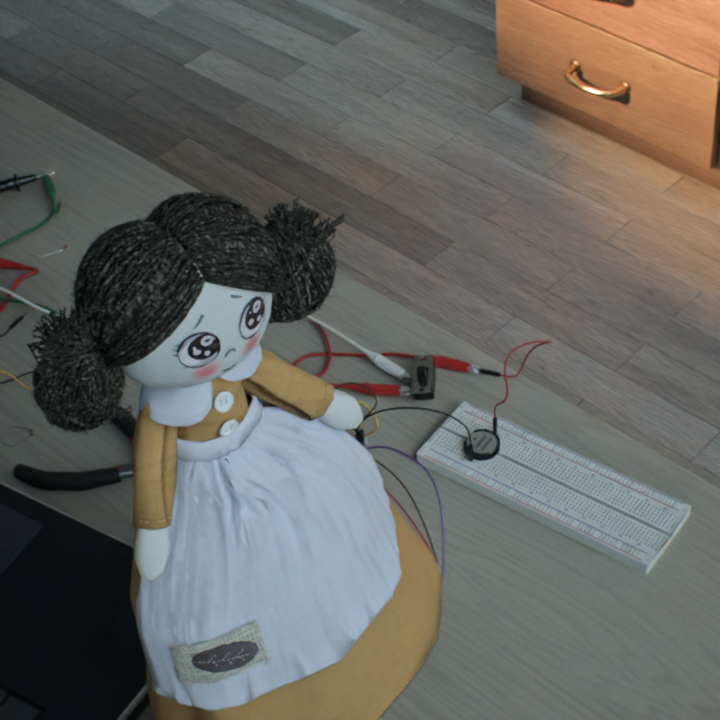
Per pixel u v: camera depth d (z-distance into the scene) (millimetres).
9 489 964
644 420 2022
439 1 2822
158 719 735
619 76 2304
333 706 722
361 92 2621
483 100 2579
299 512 650
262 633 672
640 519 921
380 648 728
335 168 2469
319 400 654
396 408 935
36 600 898
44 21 2882
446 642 878
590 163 2433
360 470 685
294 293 610
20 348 1086
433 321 2191
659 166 2415
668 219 2318
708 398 2042
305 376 649
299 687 705
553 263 2263
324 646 690
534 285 2231
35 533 937
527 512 938
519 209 2360
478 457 962
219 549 643
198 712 707
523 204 2368
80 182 1224
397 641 738
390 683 746
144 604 666
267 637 674
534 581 905
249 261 573
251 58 2726
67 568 915
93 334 569
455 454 970
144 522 625
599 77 2336
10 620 889
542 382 2087
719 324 2144
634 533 913
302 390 646
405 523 756
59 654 869
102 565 914
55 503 977
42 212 1199
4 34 2860
